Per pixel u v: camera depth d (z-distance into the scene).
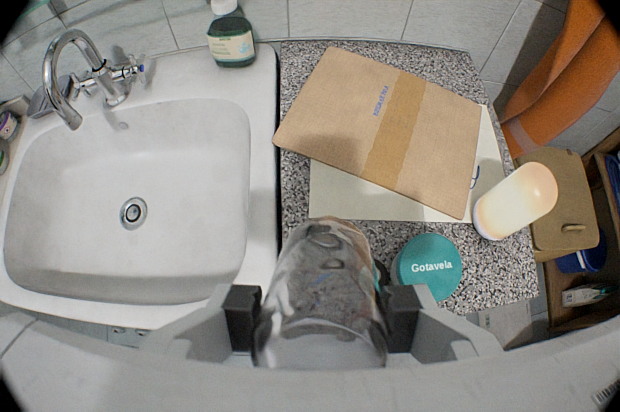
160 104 0.458
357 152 0.417
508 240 0.388
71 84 0.472
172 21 0.419
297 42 0.493
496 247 0.384
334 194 0.401
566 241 0.680
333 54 0.479
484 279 0.369
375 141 0.423
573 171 0.758
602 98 0.566
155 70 0.473
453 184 0.406
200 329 0.080
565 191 0.732
